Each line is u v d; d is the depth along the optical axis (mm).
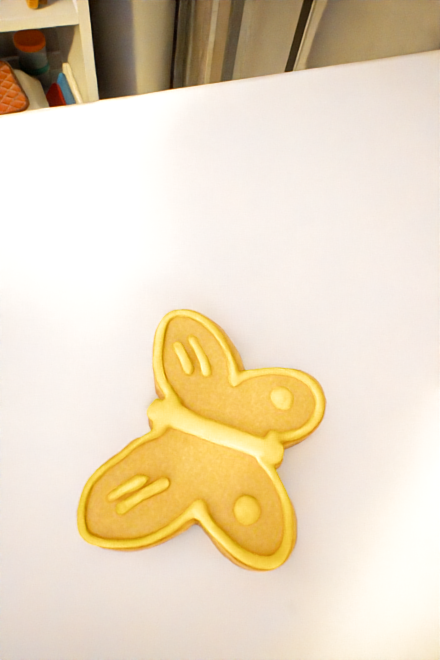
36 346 168
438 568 153
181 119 228
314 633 140
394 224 217
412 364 185
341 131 240
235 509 141
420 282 204
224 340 166
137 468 144
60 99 1221
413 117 252
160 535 136
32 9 880
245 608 141
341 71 261
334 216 214
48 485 148
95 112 222
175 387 157
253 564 135
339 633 141
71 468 151
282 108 241
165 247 194
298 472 161
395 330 191
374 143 239
